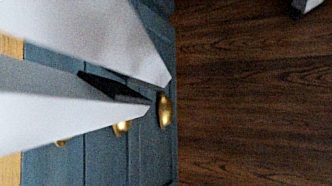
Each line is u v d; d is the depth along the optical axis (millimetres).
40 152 348
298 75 689
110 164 504
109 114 64
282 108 707
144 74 64
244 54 775
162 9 805
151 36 694
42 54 359
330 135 641
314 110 664
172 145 765
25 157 328
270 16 738
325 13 661
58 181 374
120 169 534
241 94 773
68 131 54
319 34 666
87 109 53
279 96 713
